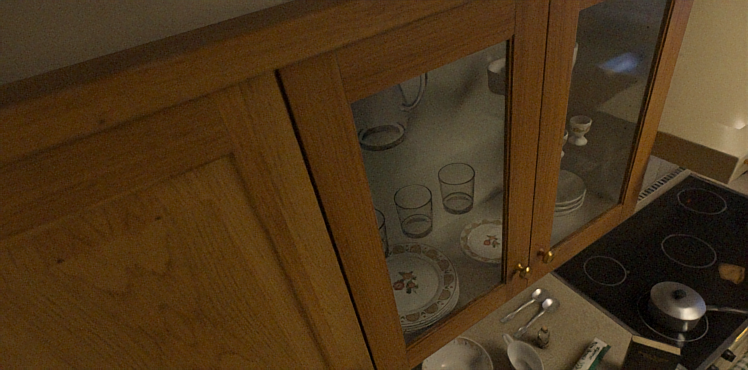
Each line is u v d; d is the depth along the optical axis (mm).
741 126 884
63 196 384
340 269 656
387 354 806
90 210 406
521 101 669
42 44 568
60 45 579
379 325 747
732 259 1553
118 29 605
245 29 391
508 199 783
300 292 604
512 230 840
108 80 343
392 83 521
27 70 573
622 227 1771
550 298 1532
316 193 561
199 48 368
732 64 939
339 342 707
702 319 1385
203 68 376
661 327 1386
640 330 1389
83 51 595
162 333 512
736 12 977
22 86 356
